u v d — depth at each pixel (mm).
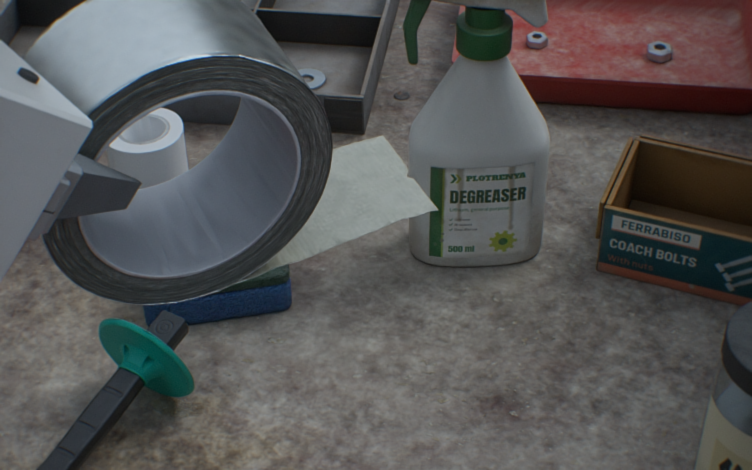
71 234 439
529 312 865
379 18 1088
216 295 848
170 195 504
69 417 800
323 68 1083
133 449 780
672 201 937
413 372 825
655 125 1025
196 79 421
